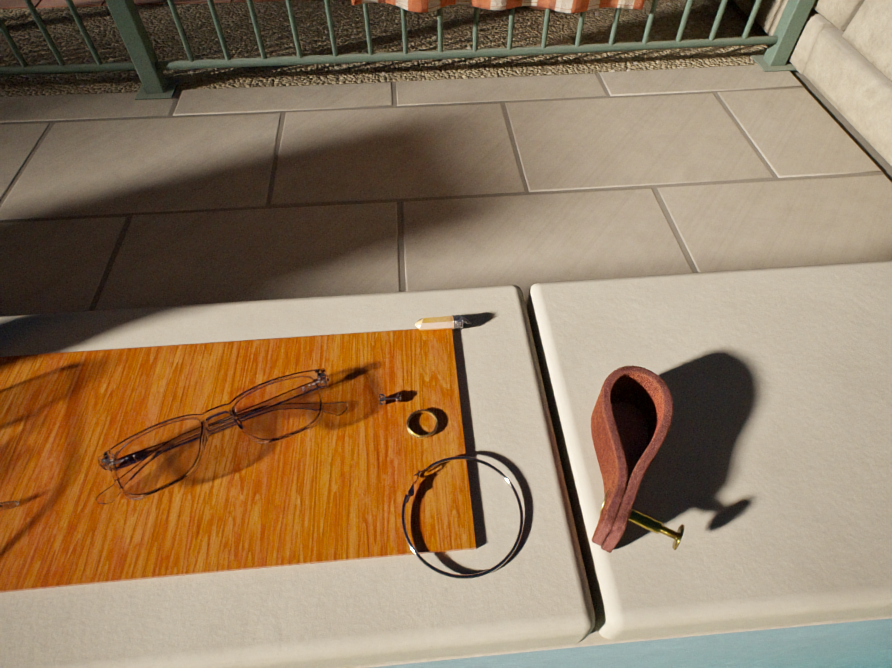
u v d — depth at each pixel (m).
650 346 0.407
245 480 0.340
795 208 1.310
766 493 0.338
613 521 0.294
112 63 1.566
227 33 1.866
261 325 0.419
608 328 0.417
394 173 1.394
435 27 1.896
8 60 1.746
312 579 0.308
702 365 0.396
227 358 0.397
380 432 0.360
